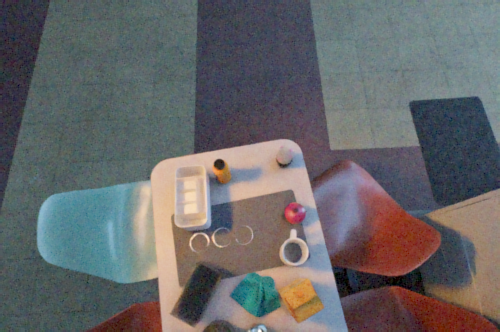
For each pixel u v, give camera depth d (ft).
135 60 7.555
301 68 7.437
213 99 7.169
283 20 7.934
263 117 7.001
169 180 3.988
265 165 4.046
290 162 3.880
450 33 7.753
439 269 4.690
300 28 7.843
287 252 3.642
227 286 3.557
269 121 6.966
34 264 5.978
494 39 7.681
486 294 3.740
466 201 4.014
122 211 4.808
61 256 3.669
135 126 6.952
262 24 7.896
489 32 7.755
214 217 3.811
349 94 7.185
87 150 6.766
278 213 3.821
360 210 4.840
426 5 8.064
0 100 7.210
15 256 6.031
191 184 3.736
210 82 7.325
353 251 4.520
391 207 4.735
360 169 4.964
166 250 3.697
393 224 4.528
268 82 7.312
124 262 4.530
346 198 4.886
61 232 3.799
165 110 7.083
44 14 8.069
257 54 7.584
